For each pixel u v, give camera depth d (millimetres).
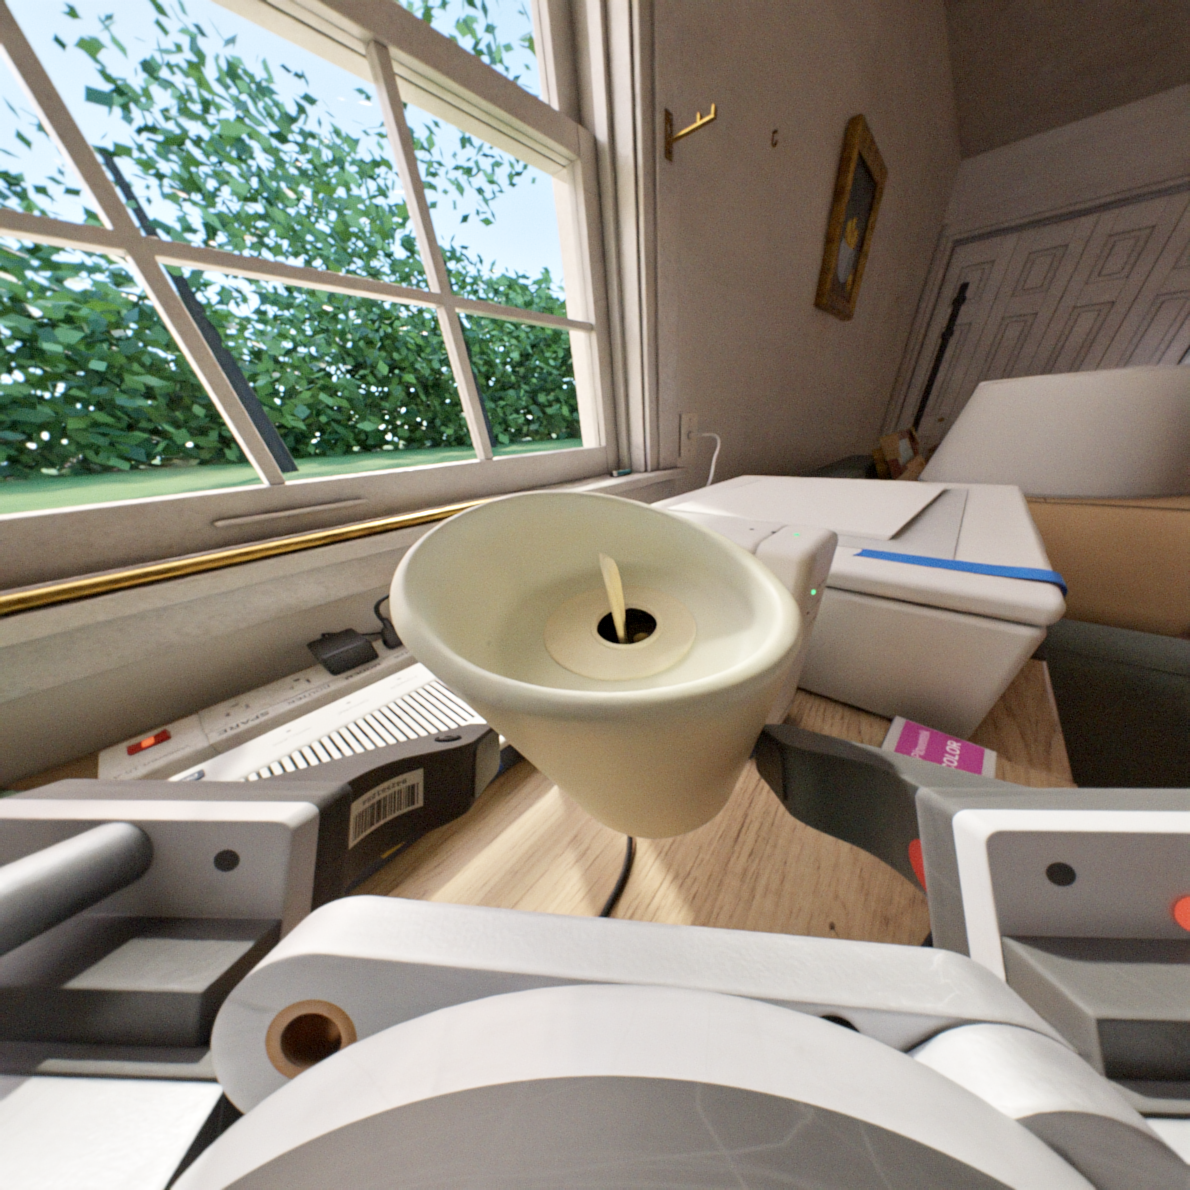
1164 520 568
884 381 2238
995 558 264
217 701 388
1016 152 1808
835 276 1172
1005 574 236
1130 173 1659
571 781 96
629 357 689
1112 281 1833
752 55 645
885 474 1172
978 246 2019
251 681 404
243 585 343
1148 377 561
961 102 1539
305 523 439
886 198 1318
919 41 1110
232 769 251
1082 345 1981
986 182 1898
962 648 239
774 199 827
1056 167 1766
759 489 523
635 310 642
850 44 852
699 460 948
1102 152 1683
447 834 235
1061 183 1778
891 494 448
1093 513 608
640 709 57
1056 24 1239
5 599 261
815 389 1406
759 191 779
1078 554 641
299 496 427
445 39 395
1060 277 1914
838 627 283
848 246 1168
